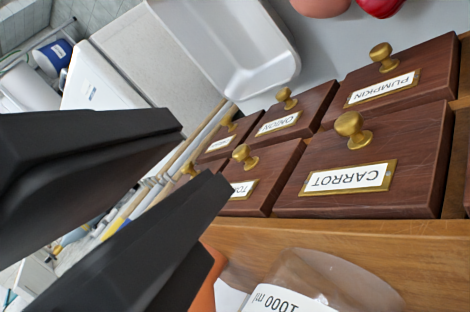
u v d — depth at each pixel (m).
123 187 0.058
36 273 1.105
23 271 0.973
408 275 0.168
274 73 0.470
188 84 1.147
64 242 1.635
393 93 0.238
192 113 1.136
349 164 0.210
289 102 0.381
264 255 0.284
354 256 0.188
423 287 0.169
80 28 2.435
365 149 0.210
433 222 0.137
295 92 0.516
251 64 0.520
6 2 2.478
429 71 0.223
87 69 0.987
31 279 0.958
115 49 1.000
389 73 0.267
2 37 2.167
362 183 0.183
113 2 1.959
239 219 0.272
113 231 0.818
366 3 0.290
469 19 0.291
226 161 0.407
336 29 0.391
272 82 0.461
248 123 0.459
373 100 0.252
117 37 1.010
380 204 0.163
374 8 0.290
